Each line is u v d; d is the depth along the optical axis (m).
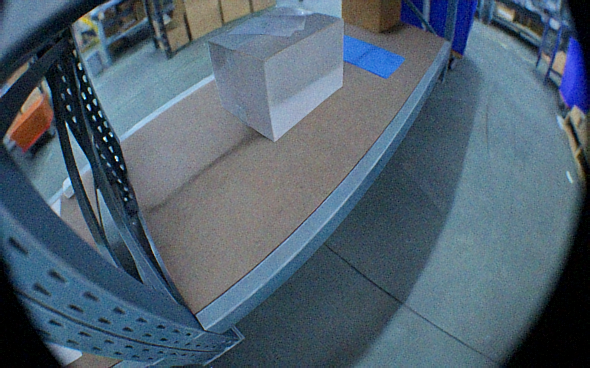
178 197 0.573
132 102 1.585
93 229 0.374
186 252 0.461
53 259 0.093
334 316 0.562
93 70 2.302
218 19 2.435
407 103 0.753
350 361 0.439
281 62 0.573
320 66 0.701
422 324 0.464
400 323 0.493
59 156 1.229
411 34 1.214
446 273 0.563
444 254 0.617
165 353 0.270
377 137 0.656
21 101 0.137
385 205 0.820
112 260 0.369
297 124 0.729
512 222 0.579
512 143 0.878
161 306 0.258
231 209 0.541
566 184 0.528
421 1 1.377
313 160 0.624
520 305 0.324
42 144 1.413
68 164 0.392
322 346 0.493
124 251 0.734
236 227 0.506
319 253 0.729
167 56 2.028
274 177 0.598
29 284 0.070
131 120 1.406
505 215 0.618
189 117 0.815
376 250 0.701
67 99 0.550
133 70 2.079
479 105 1.155
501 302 0.380
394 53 1.026
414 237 0.701
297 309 0.595
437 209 0.755
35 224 0.088
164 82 1.718
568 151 0.659
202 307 0.368
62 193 0.581
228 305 0.375
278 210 0.530
